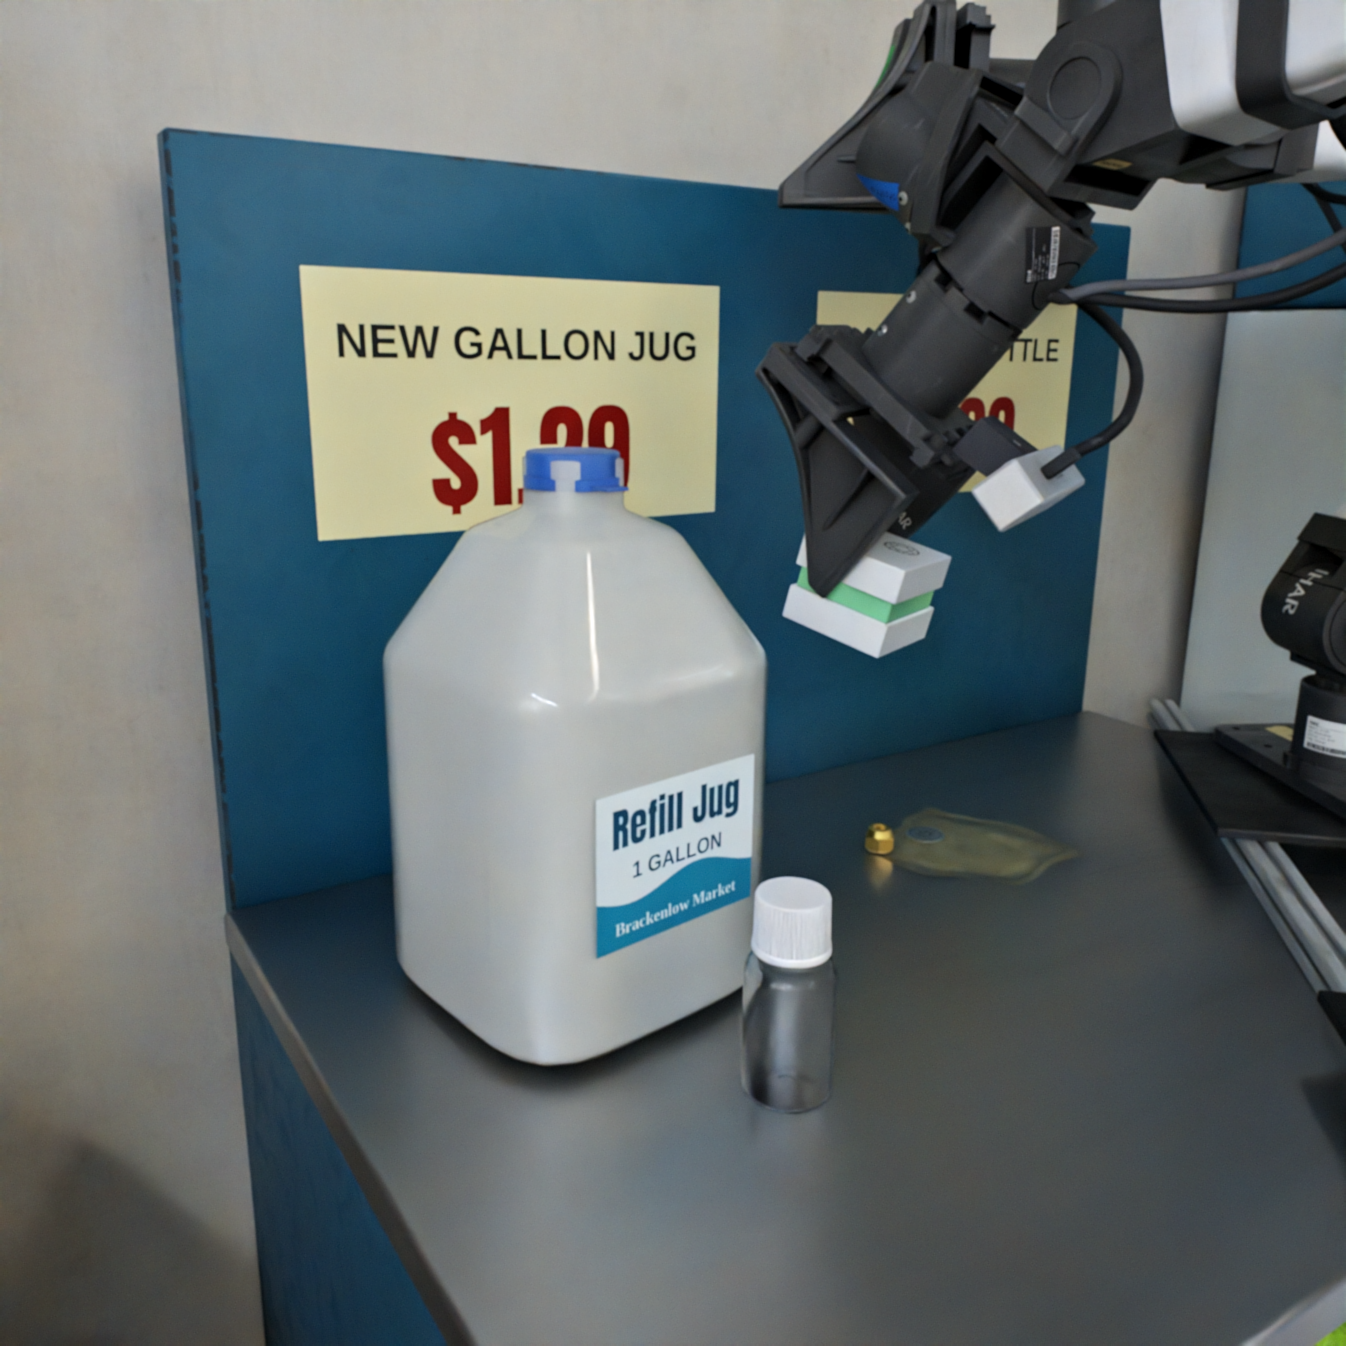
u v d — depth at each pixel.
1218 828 0.700
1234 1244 0.408
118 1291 0.702
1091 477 0.960
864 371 0.565
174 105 0.585
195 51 0.584
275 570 0.617
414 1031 0.530
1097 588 1.066
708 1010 0.548
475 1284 0.387
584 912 0.479
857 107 0.809
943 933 0.624
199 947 0.684
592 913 0.481
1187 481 1.104
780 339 0.762
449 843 0.504
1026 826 0.767
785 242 0.748
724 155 0.760
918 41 0.609
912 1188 0.434
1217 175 0.667
